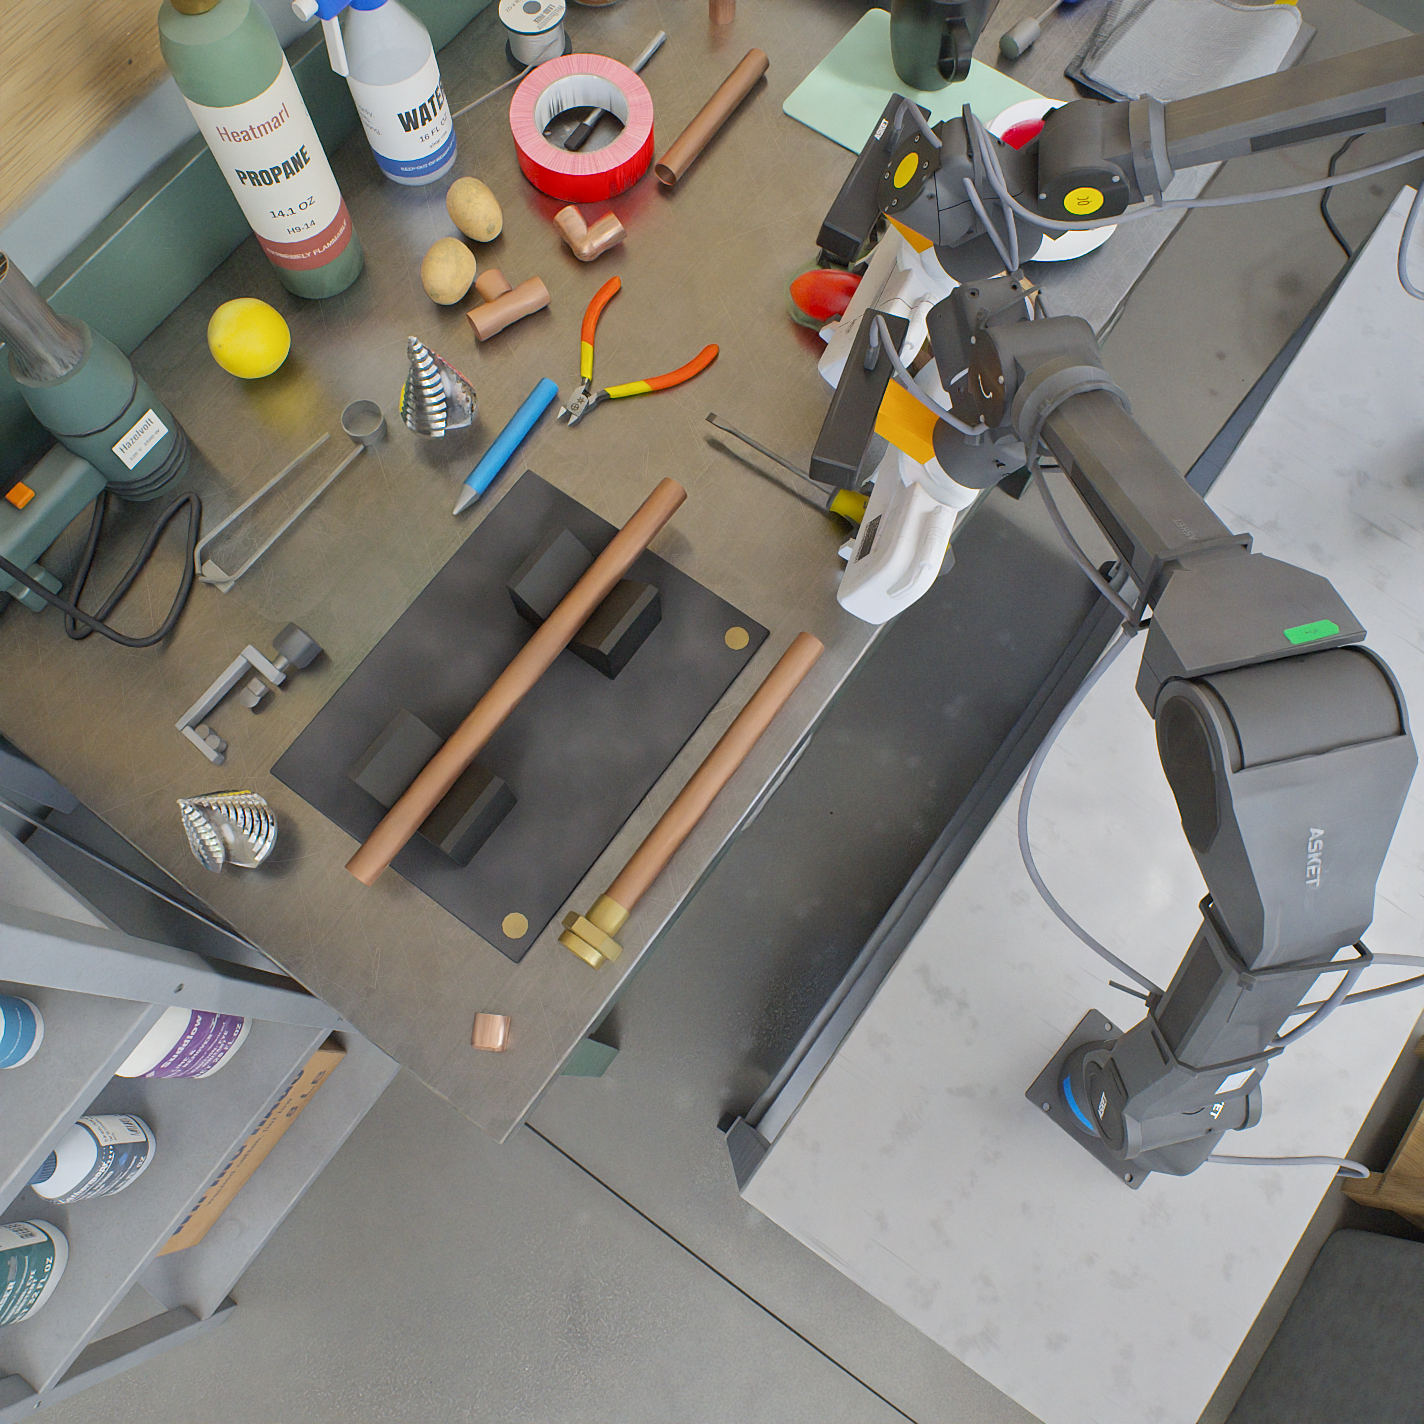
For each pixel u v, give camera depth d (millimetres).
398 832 783
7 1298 1004
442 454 920
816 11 1053
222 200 933
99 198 863
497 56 1038
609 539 893
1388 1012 806
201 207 919
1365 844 467
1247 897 477
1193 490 546
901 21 956
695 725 851
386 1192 1583
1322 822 460
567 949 810
